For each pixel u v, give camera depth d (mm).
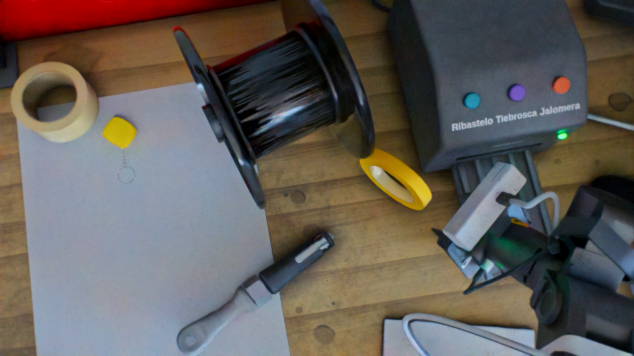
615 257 504
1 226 808
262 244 815
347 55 621
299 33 696
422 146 808
